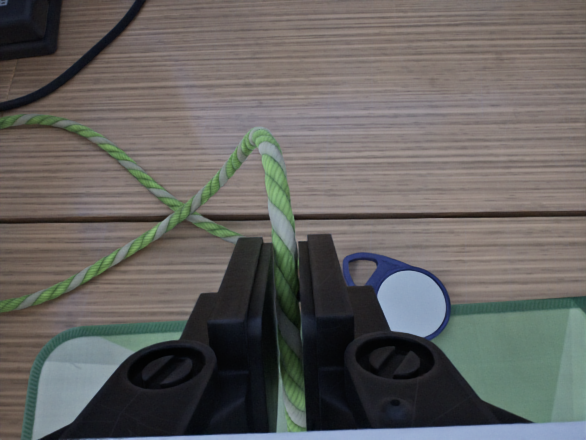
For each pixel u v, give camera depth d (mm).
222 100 222
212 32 237
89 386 176
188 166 210
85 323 187
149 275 193
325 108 217
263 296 69
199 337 71
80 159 214
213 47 234
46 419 173
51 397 175
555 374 169
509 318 177
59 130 221
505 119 210
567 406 165
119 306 189
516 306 179
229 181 206
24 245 200
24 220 209
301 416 101
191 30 238
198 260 194
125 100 225
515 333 175
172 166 210
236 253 85
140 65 232
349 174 204
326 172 205
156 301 189
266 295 74
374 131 212
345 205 199
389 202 199
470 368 172
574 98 212
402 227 194
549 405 166
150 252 196
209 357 56
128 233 200
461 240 191
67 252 198
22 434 171
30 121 219
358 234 194
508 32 228
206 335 72
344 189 202
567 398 166
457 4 236
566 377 169
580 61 220
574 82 216
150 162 212
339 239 194
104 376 177
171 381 52
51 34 232
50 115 219
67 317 188
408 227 194
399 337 58
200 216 196
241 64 229
